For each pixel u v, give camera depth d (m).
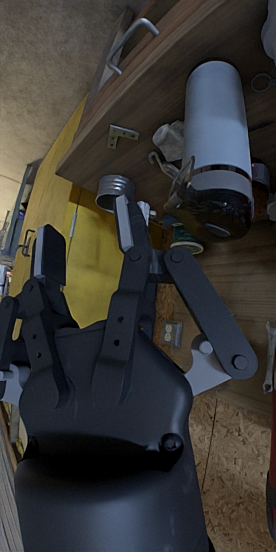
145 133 0.368
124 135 0.373
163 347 0.901
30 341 0.087
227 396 0.618
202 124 0.197
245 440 0.565
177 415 0.066
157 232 0.994
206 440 0.661
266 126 0.305
